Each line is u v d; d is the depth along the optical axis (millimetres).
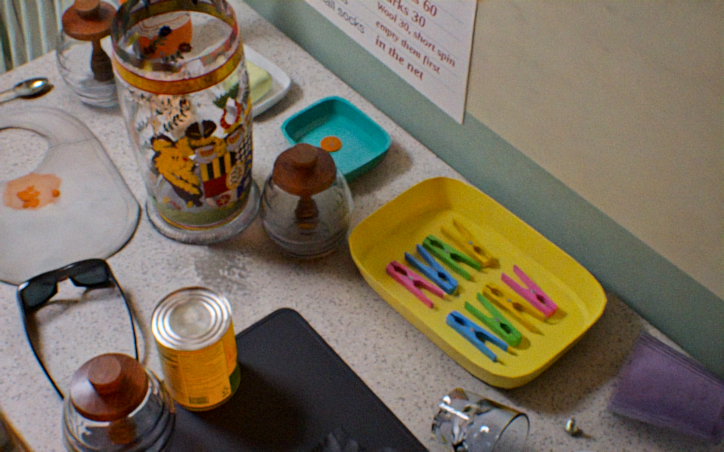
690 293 1133
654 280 1167
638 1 990
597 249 1217
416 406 1115
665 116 1034
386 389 1128
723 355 1142
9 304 1204
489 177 1313
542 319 1176
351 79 1455
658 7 976
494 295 1190
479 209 1264
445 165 1337
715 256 1077
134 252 1250
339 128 1373
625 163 1110
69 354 1160
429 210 1286
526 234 1225
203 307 1071
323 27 1445
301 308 1196
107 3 1361
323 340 1165
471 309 1180
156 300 1205
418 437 1092
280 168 1175
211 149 1149
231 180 1203
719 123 987
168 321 1060
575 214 1217
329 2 1400
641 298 1200
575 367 1145
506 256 1239
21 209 1292
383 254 1243
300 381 1132
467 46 1216
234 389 1121
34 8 2491
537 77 1151
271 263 1238
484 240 1255
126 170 1335
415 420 1104
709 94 980
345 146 1352
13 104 1412
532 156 1226
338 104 1376
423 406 1115
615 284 1224
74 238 1260
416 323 1160
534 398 1120
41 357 1158
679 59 986
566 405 1115
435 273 1210
